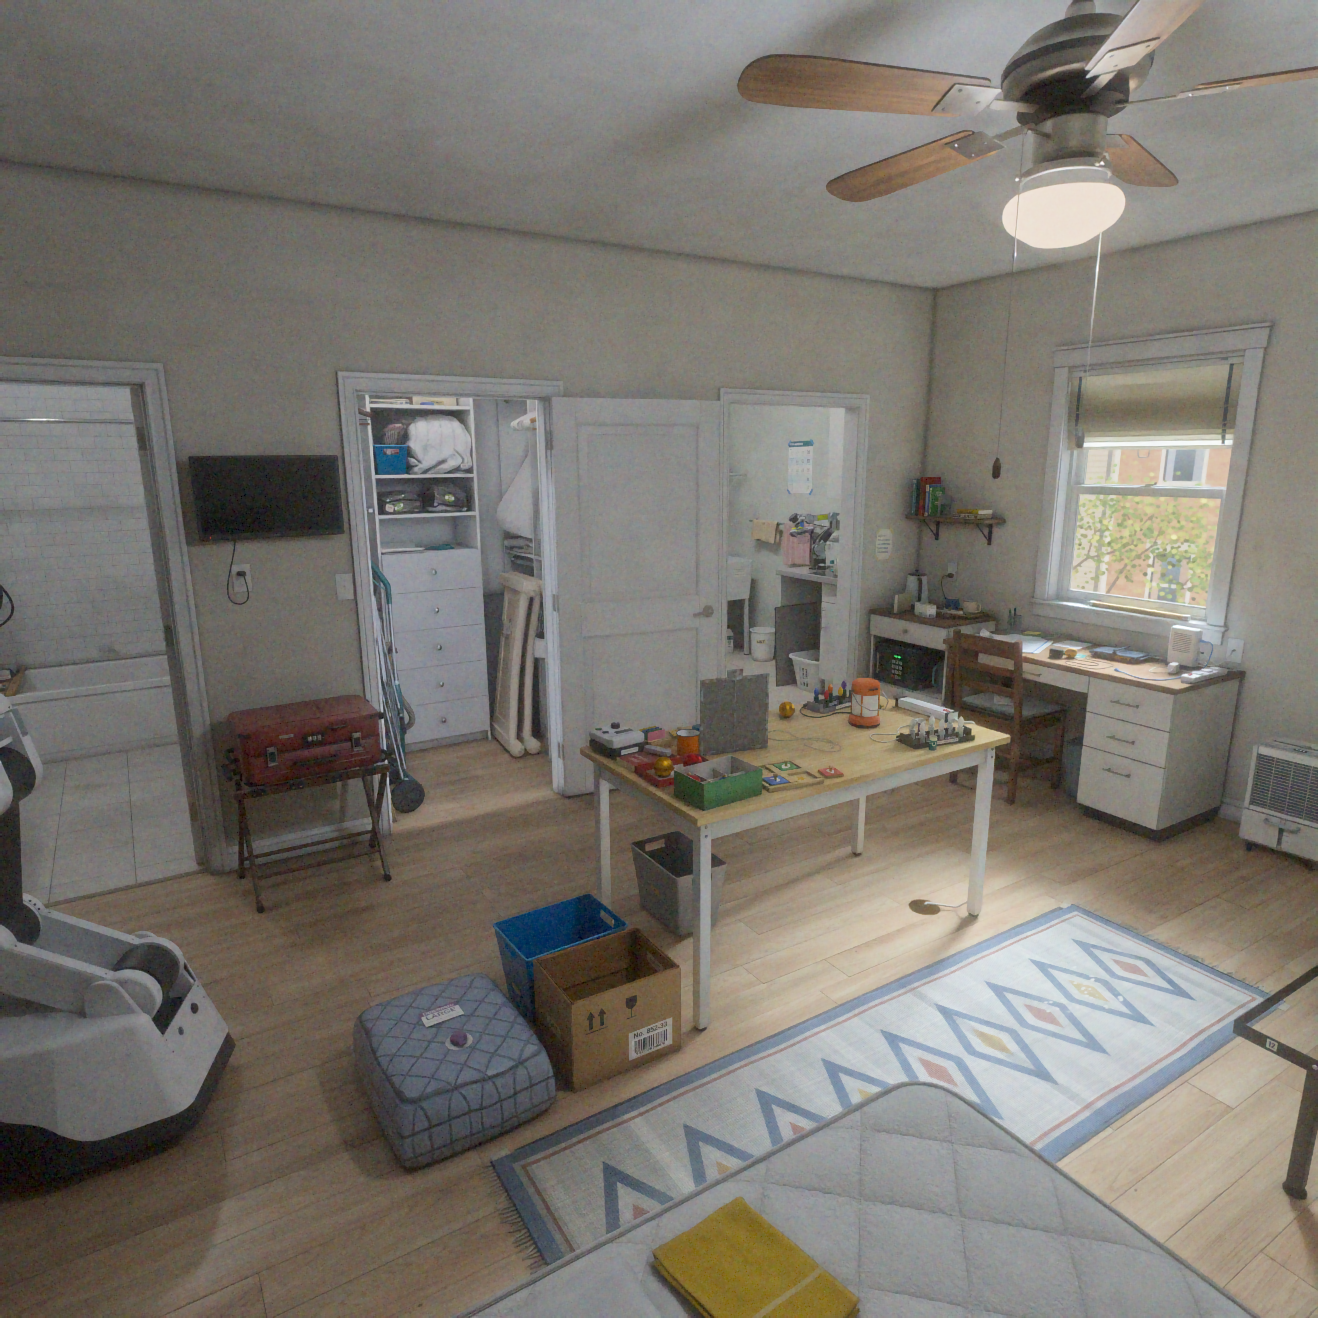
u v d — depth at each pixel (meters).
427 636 5.181
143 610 5.940
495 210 3.581
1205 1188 2.124
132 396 3.391
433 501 5.083
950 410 5.356
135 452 5.741
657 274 4.332
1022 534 5.040
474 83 2.367
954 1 1.954
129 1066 2.176
